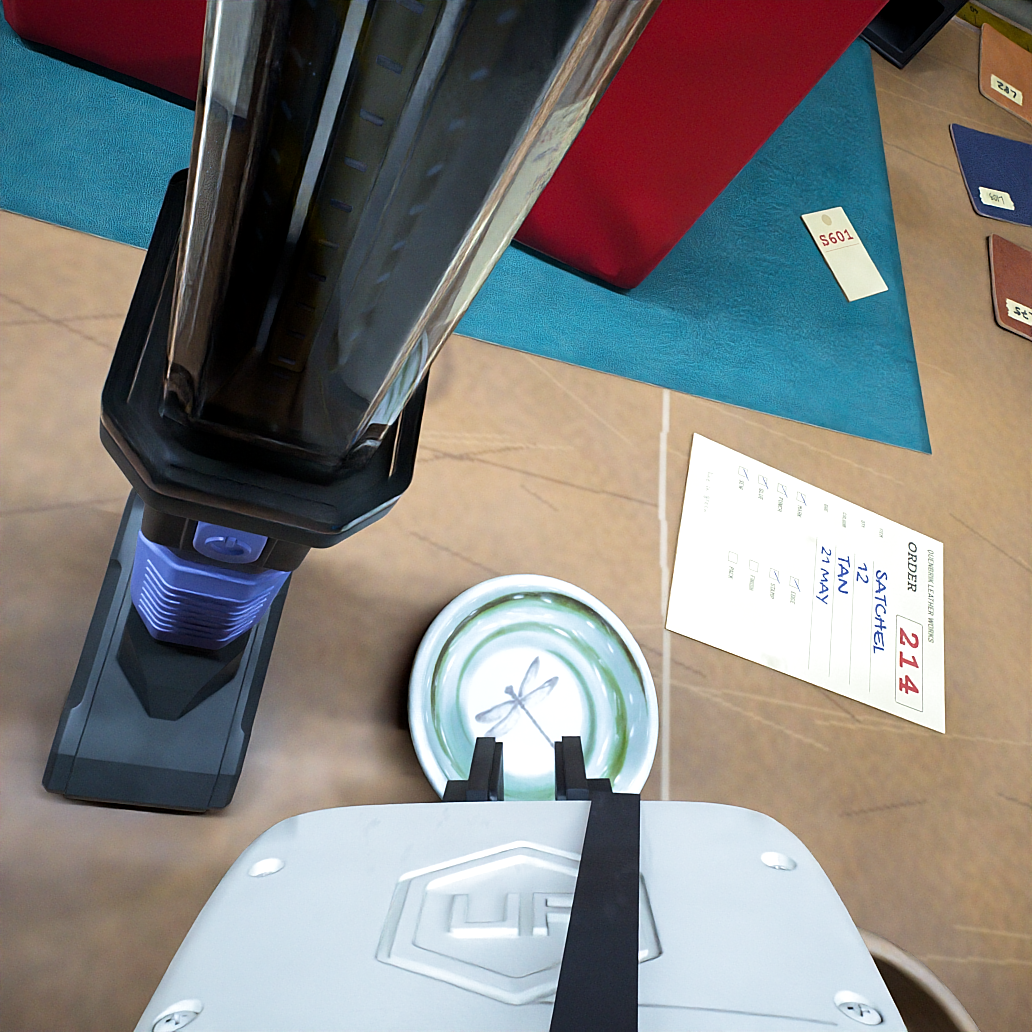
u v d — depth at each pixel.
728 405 0.438
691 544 0.398
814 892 0.138
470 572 0.349
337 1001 0.111
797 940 0.125
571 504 0.380
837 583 0.426
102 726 0.255
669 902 0.132
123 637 0.249
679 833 0.155
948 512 0.477
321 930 0.127
